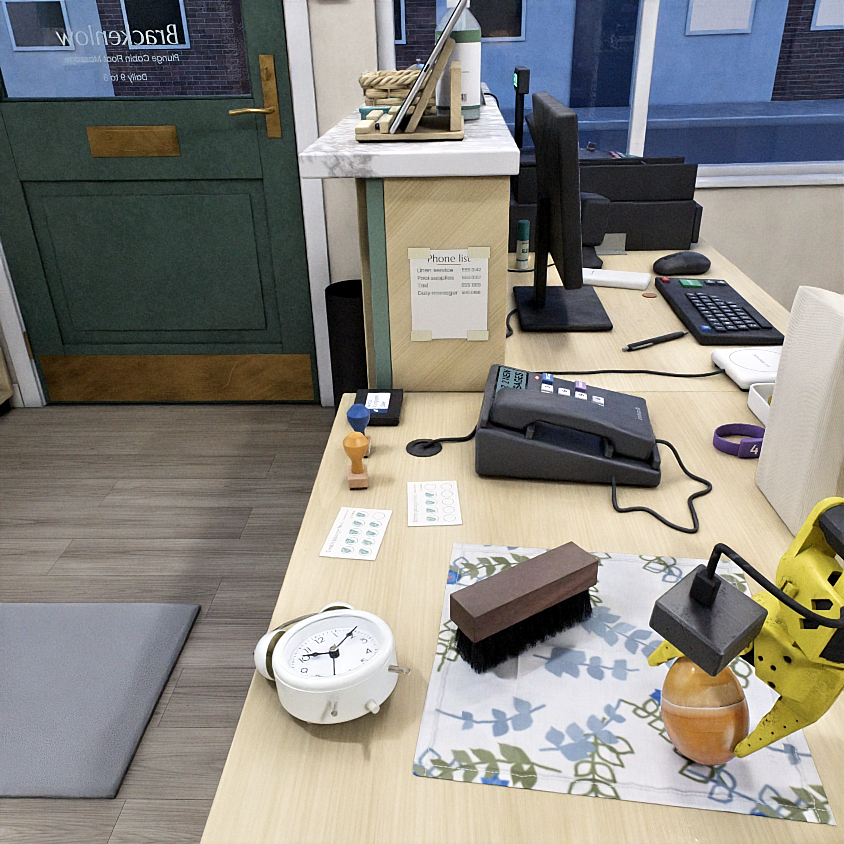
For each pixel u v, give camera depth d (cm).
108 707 154.2
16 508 222.6
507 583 60.3
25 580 192.9
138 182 247.3
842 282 251.1
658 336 123.4
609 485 83.8
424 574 70.8
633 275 148.2
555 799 50.0
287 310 263.5
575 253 110.9
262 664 57.9
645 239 169.0
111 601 184.8
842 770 51.6
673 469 86.5
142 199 249.0
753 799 49.7
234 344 270.1
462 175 92.2
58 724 151.2
